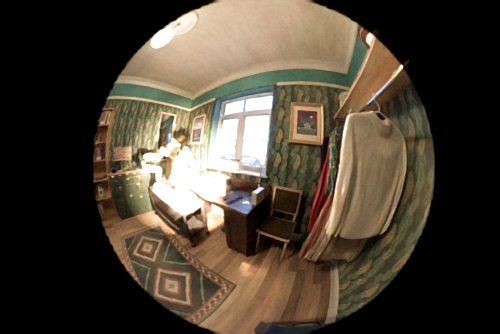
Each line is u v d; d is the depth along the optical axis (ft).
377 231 0.794
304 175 4.119
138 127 3.010
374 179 0.928
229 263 2.757
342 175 1.115
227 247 3.616
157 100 3.779
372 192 0.948
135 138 2.977
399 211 0.579
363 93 1.217
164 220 3.735
